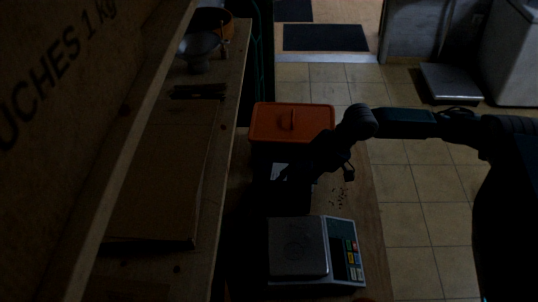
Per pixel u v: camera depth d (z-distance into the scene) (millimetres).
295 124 1354
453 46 3373
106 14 308
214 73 963
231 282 1094
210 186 699
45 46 227
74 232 251
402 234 2224
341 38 3895
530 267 462
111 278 539
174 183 669
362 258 1134
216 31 1029
